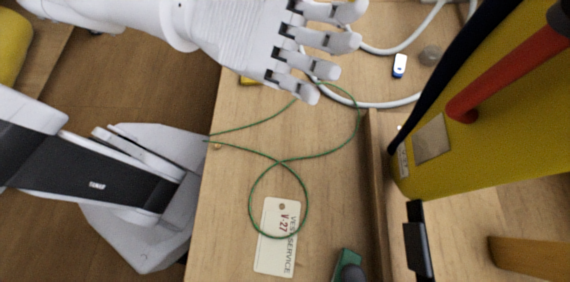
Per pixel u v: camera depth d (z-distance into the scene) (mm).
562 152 137
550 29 114
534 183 373
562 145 136
